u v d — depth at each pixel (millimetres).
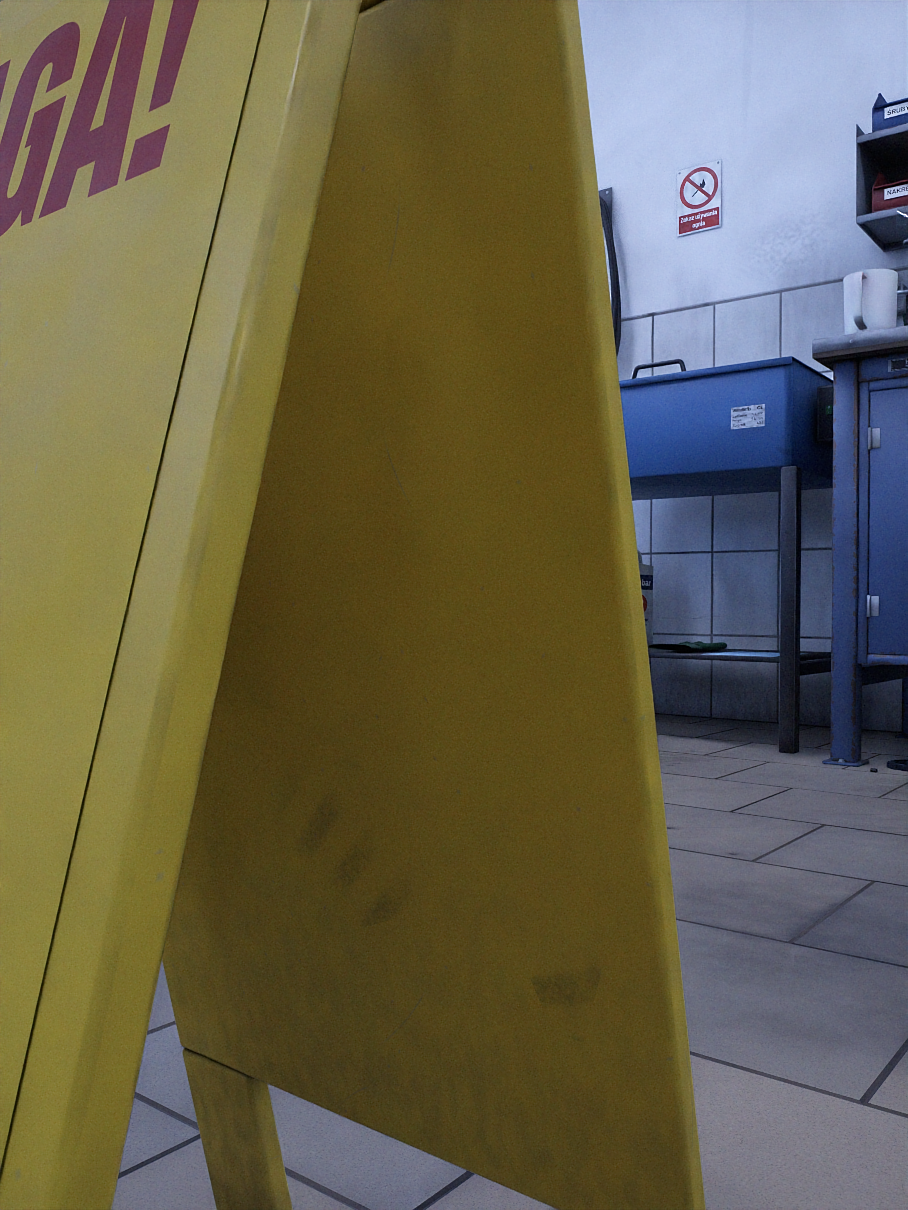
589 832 311
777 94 2881
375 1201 530
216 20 208
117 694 170
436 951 364
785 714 2257
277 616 373
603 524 283
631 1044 320
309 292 327
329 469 340
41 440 207
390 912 374
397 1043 390
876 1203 532
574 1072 338
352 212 309
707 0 3014
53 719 178
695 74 3036
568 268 271
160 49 220
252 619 382
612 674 292
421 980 373
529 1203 530
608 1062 328
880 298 2098
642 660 292
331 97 191
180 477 175
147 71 221
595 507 283
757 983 850
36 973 163
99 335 203
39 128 248
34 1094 156
